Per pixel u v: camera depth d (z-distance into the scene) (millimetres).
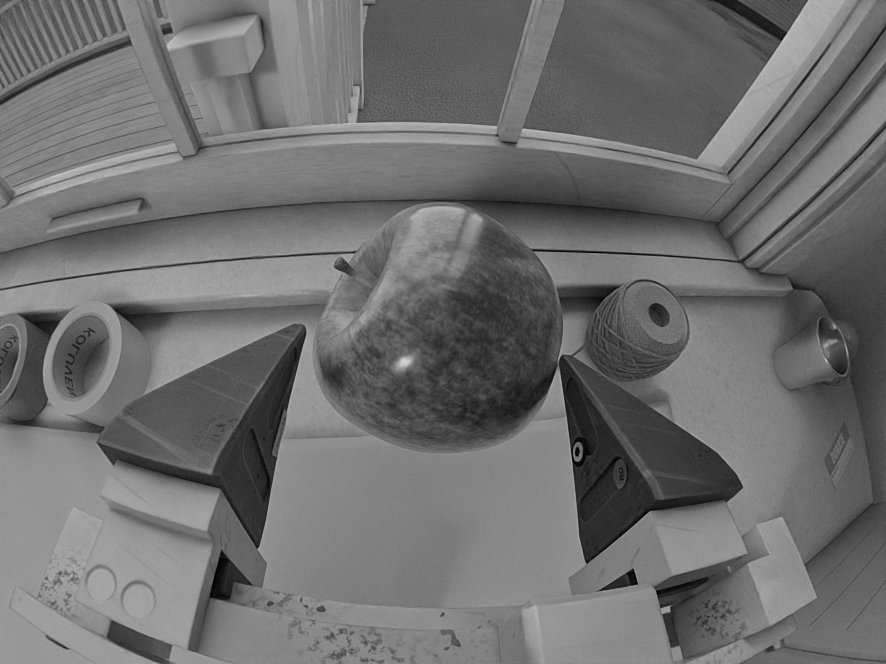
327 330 104
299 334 101
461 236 87
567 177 332
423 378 79
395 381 79
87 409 212
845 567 199
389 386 80
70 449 225
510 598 238
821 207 266
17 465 201
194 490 50
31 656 118
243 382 74
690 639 58
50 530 189
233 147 263
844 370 288
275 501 247
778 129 257
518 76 238
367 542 245
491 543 254
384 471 268
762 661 165
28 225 247
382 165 301
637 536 64
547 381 96
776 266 369
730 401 339
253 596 53
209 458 52
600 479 83
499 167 316
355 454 270
